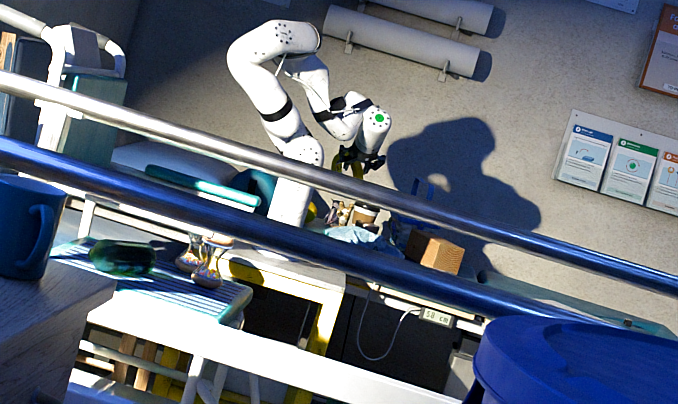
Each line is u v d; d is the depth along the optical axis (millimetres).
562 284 4203
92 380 2814
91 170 1556
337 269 1543
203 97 4259
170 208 1547
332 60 4215
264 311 4291
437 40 4069
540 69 4162
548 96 4166
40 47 3098
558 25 4148
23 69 2977
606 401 915
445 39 4082
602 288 4193
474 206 4210
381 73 4205
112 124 2163
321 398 3543
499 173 4196
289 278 2913
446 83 4190
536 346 1054
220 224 1544
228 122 4257
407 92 4202
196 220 1547
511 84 4173
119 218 3498
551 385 924
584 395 923
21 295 1197
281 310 4286
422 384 4264
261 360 2162
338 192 2137
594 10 4135
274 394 3005
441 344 4249
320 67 3156
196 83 4257
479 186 4204
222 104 4255
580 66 4151
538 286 4008
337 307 2909
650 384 1062
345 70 4214
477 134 4193
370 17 4094
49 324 1158
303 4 4211
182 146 2158
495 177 4197
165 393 2931
